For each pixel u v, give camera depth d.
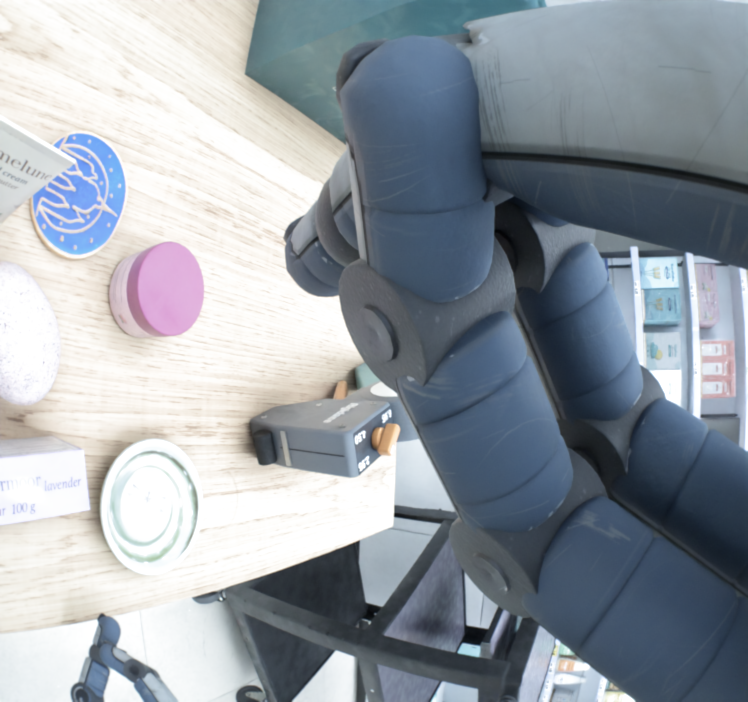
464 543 0.061
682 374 1.870
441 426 0.053
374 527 0.623
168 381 0.342
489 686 0.853
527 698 0.995
